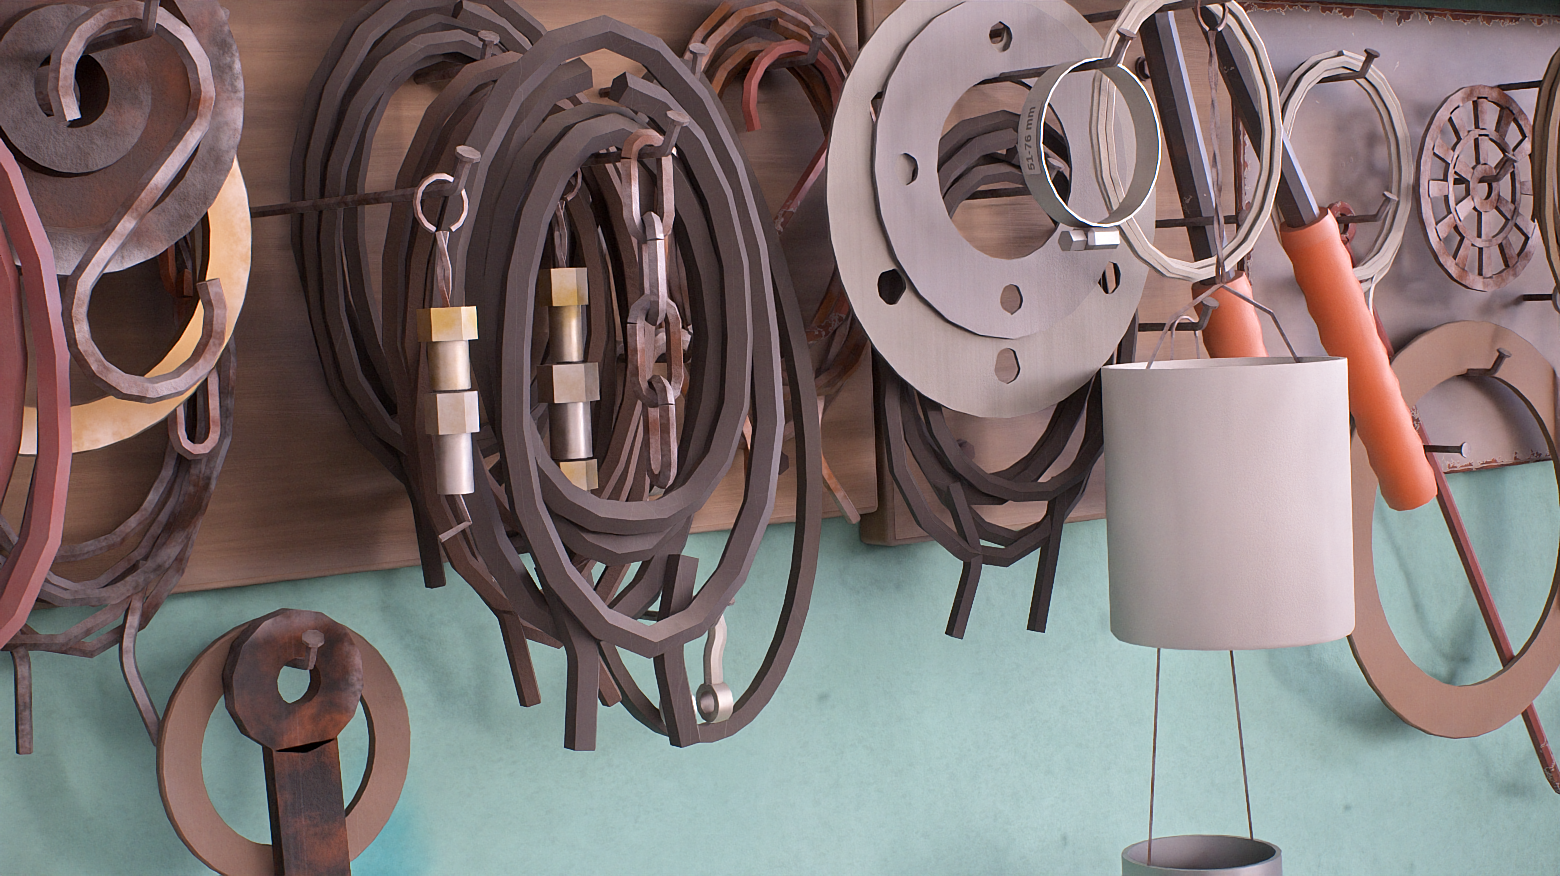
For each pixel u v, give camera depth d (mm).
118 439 722
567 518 784
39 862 830
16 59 676
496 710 937
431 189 719
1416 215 1227
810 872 1031
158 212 703
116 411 721
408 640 914
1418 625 1269
